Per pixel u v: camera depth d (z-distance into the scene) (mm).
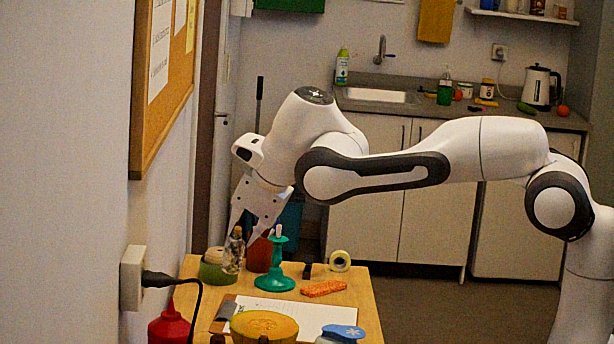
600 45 4451
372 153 4490
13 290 799
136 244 1582
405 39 4930
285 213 4688
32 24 798
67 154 992
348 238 4607
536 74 4645
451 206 4569
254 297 2148
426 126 4457
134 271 1411
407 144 4480
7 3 714
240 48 4933
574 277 1485
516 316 4331
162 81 1642
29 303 859
